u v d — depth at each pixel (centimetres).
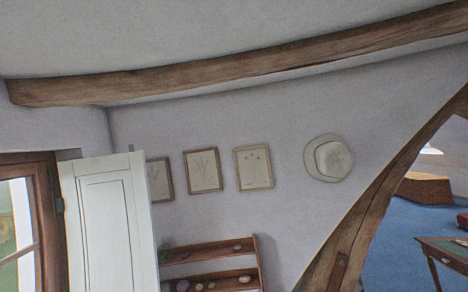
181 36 55.9
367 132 114.6
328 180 114.2
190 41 58.9
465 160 460.2
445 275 279.2
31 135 78.0
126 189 92.0
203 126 118.3
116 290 93.6
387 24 68.9
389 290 257.1
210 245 119.3
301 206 117.2
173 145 119.4
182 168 119.6
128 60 65.9
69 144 92.1
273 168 117.3
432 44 103.9
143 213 91.0
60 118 90.1
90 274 95.1
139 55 63.4
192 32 54.8
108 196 92.7
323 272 124.8
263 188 115.5
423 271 285.1
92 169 92.8
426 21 68.6
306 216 117.3
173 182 120.1
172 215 120.7
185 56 67.4
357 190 115.7
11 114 73.6
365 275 279.7
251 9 49.6
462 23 68.3
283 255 118.5
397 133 114.0
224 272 119.4
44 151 94.1
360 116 114.5
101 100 76.5
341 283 124.1
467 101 119.0
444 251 200.0
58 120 89.1
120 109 120.1
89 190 93.5
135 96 76.6
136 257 92.6
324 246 124.5
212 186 117.2
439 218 416.6
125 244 92.6
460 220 375.3
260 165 115.6
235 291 109.9
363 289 236.3
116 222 92.7
